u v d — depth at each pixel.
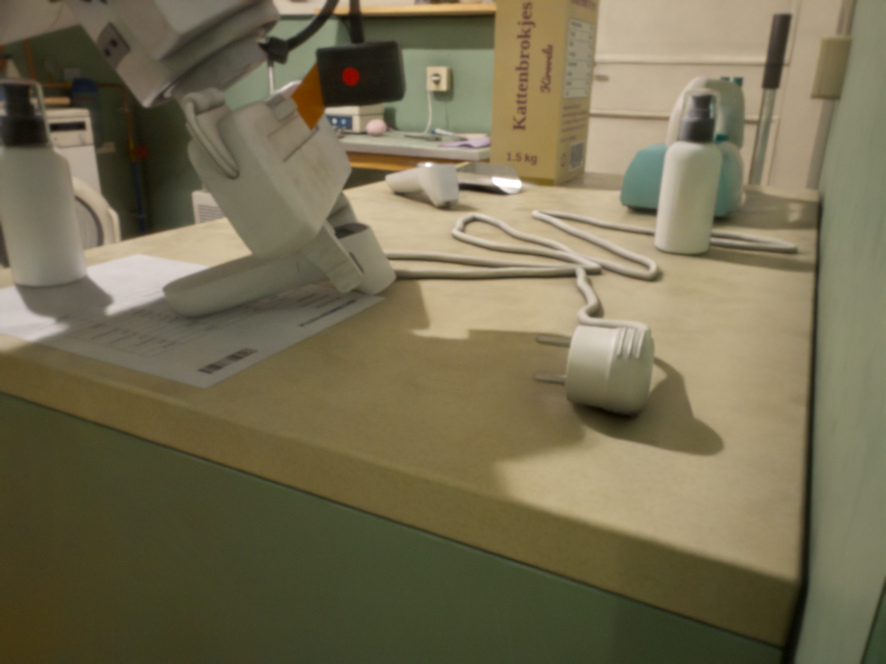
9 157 0.453
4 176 0.455
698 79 0.749
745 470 0.278
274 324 0.425
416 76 2.718
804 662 0.195
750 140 2.151
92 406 0.357
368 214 0.757
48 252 0.476
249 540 0.333
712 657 0.239
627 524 0.243
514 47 0.929
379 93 0.398
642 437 0.302
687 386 0.352
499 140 0.977
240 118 0.351
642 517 0.247
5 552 0.450
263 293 0.439
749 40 2.070
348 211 0.498
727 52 2.108
